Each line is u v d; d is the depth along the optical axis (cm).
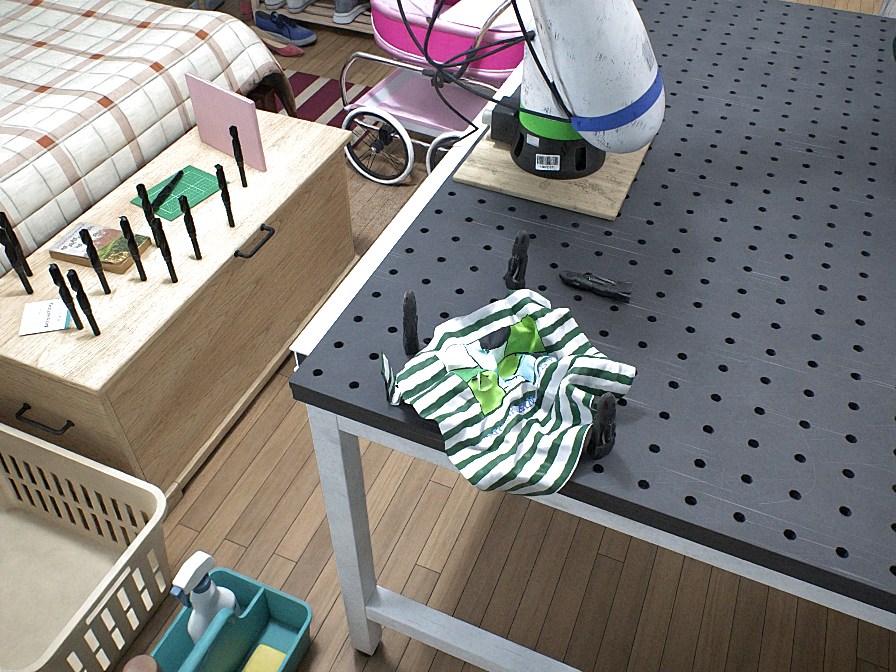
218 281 163.7
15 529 166.1
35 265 158.0
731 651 148.6
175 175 178.5
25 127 169.8
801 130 134.9
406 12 221.9
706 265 108.5
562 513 170.1
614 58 90.1
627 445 86.1
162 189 173.9
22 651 147.5
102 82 184.3
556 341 92.4
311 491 173.8
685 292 104.4
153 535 140.5
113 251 157.5
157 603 152.8
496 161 125.4
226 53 207.4
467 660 128.6
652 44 159.0
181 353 158.6
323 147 190.7
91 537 164.0
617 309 102.7
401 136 243.7
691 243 112.1
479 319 92.0
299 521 168.3
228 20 210.6
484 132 133.8
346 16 333.4
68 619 152.0
